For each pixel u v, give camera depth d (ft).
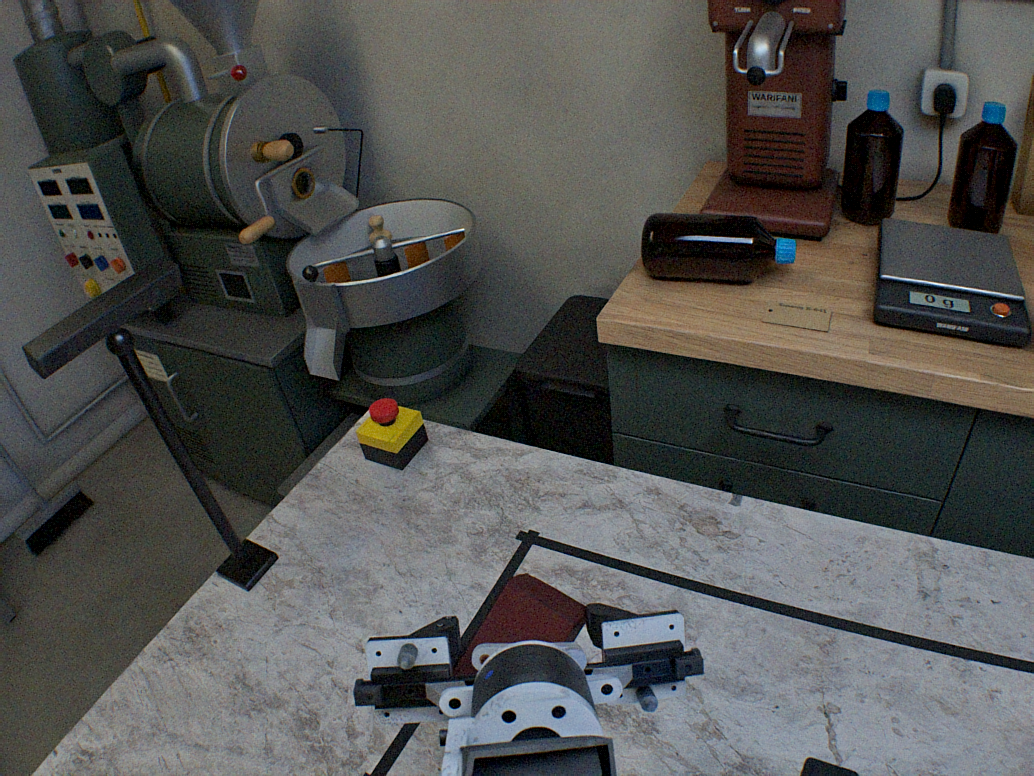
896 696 1.768
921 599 2.014
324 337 4.439
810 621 2.045
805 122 3.128
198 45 5.794
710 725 1.829
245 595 2.486
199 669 2.219
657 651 1.044
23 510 6.768
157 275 1.969
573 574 2.373
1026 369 2.181
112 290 1.888
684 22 3.834
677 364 2.934
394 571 2.500
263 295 5.108
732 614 2.127
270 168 4.608
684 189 4.533
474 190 5.389
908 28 3.216
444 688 1.008
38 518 6.248
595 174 4.794
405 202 5.224
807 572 2.202
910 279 2.538
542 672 0.876
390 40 4.873
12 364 6.445
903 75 3.386
